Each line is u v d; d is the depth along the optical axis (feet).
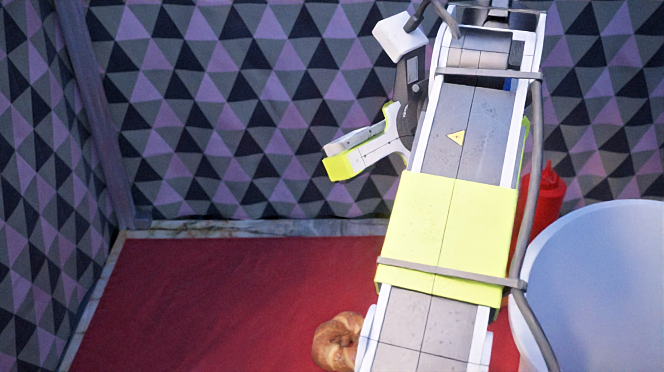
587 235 2.284
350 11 3.145
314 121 3.561
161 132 3.615
